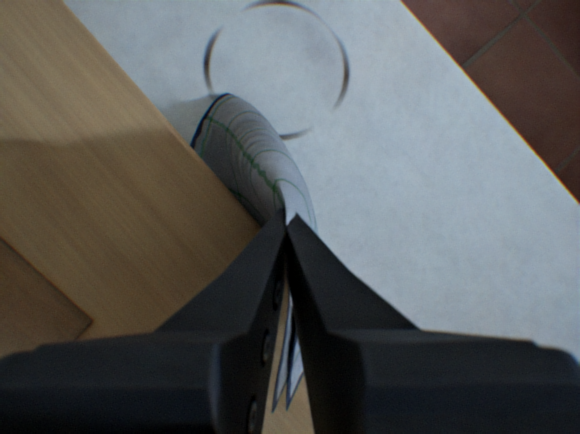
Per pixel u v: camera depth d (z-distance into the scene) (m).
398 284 0.313
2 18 0.235
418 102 0.324
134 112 0.237
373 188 0.317
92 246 0.230
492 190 0.323
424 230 0.317
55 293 0.223
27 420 0.051
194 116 0.311
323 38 0.322
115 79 0.237
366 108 0.321
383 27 0.326
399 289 0.313
